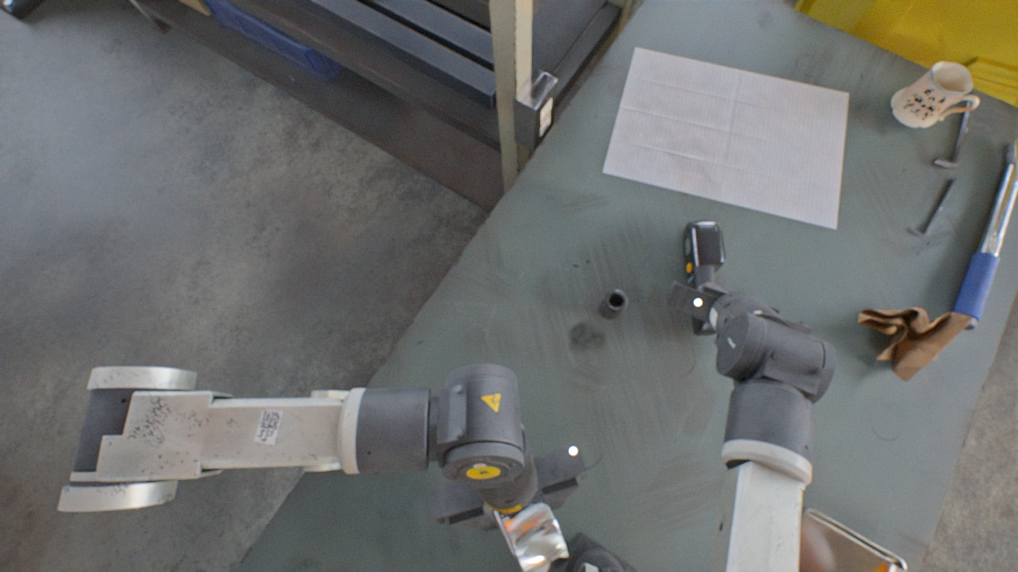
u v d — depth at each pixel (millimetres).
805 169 842
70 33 1753
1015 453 1271
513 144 961
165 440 299
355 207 1520
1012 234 800
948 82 821
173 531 1240
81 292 1445
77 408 1340
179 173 1567
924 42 1148
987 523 1221
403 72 1045
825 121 872
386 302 1422
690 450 703
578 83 1655
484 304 775
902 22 1125
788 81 900
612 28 1114
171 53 1718
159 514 1253
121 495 298
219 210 1523
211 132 1613
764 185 833
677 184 836
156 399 306
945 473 688
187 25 1571
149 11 1628
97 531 1243
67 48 1732
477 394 328
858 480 687
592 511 679
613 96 895
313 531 676
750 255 795
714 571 306
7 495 1272
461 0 689
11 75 1698
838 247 797
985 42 1097
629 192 833
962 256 789
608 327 761
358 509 684
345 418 306
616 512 679
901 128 866
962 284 774
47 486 1278
